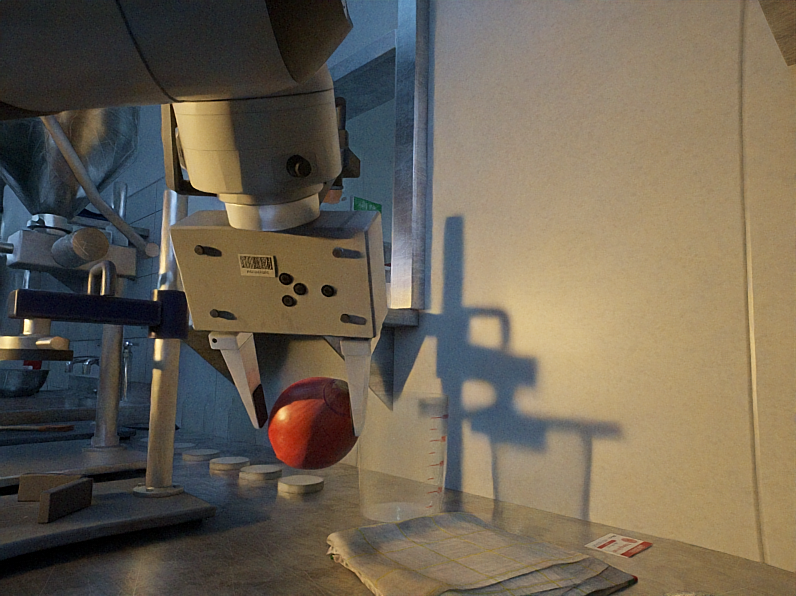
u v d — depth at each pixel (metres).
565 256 0.705
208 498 0.718
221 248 0.328
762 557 0.533
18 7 0.166
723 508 0.557
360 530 0.508
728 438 0.559
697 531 0.572
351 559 0.454
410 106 0.888
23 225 1.162
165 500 0.627
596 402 0.660
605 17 0.693
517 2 0.793
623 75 0.670
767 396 0.538
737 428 0.554
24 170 0.853
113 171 0.939
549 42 0.749
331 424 0.387
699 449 0.577
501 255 0.775
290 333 0.346
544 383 0.711
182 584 0.442
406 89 0.898
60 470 0.778
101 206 0.814
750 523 0.540
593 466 0.656
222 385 1.329
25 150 0.837
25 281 1.194
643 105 0.649
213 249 0.329
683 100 0.617
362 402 0.374
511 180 0.774
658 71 0.640
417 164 0.879
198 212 0.354
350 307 0.328
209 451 1.013
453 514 0.581
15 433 1.130
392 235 0.907
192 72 0.189
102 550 0.517
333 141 0.301
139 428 1.388
